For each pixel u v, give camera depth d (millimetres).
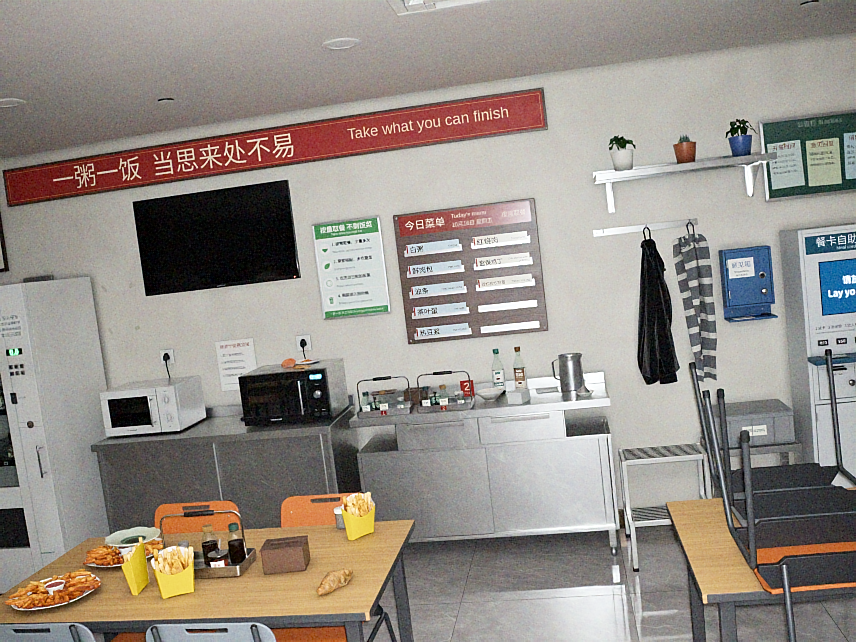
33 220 5050
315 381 4400
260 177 4802
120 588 2601
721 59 4353
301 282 4830
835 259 4031
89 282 4989
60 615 2429
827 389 4096
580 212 4549
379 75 4065
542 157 4549
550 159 4543
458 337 4704
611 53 4168
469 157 4609
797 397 4360
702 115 4398
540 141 4541
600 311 4588
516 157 4570
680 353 4546
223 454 4473
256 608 2335
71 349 4733
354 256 4756
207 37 3033
